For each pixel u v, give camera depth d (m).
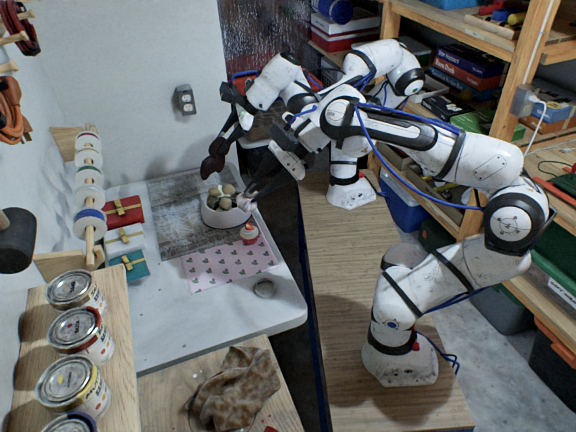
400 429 1.111
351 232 1.710
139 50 1.514
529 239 0.780
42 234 0.953
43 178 1.079
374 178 2.000
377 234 1.696
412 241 2.531
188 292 1.314
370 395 1.183
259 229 1.529
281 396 1.027
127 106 1.615
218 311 1.254
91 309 0.655
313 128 1.026
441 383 1.205
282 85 1.274
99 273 0.813
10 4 0.903
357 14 2.756
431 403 1.161
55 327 0.632
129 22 1.452
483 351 1.952
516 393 1.797
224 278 1.355
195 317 1.240
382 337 1.131
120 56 1.504
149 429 0.977
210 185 1.753
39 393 0.556
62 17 1.376
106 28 1.438
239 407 0.982
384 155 2.516
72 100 1.533
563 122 1.832
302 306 1.259
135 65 1.539
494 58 2.103
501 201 0.788
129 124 1.658
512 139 1.773
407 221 2.527
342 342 1.316
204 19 1.531
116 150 1.702
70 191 1.330
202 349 1.157
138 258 1.331
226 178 1.789
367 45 1.334
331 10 2.542
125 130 1.666
